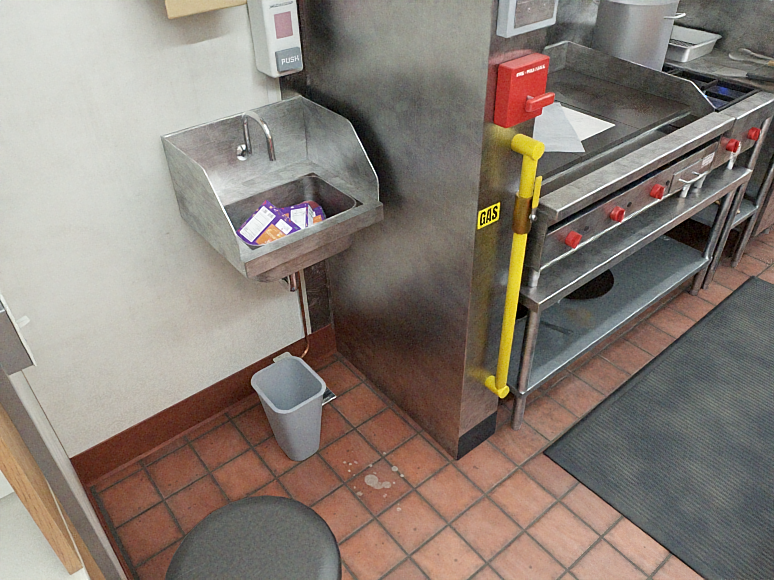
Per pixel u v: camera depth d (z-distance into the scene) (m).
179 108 1.614
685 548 1.784
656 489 1.940
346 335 2.350
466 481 1.989
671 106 2.098
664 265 2.564
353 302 2.188
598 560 1.771
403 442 2.120
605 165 1.822
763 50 2.457
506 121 1.321
